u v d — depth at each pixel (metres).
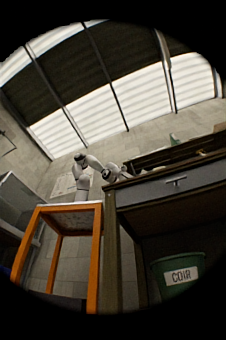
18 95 2.373
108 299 0.395
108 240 0.567
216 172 0.575
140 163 1.607
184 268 0.503
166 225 0.838
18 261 0.571
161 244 1.028
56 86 2.335
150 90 2.409
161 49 1.790
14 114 2.480
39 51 1.914
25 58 1.967
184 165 0.669
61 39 1.835
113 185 0.784
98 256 0.558
